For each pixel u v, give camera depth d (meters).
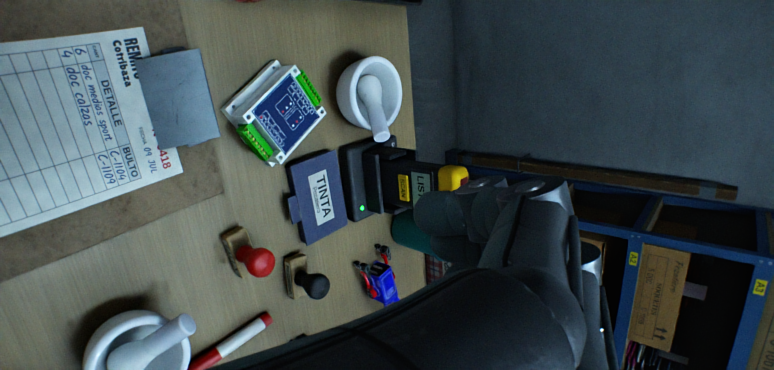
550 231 0.074
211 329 0.473
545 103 1.874
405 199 0.564
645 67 1.542
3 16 0.289
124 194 0.377
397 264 0.723
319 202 0.550
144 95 0.376
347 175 0.581
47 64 0.314
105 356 0.372
